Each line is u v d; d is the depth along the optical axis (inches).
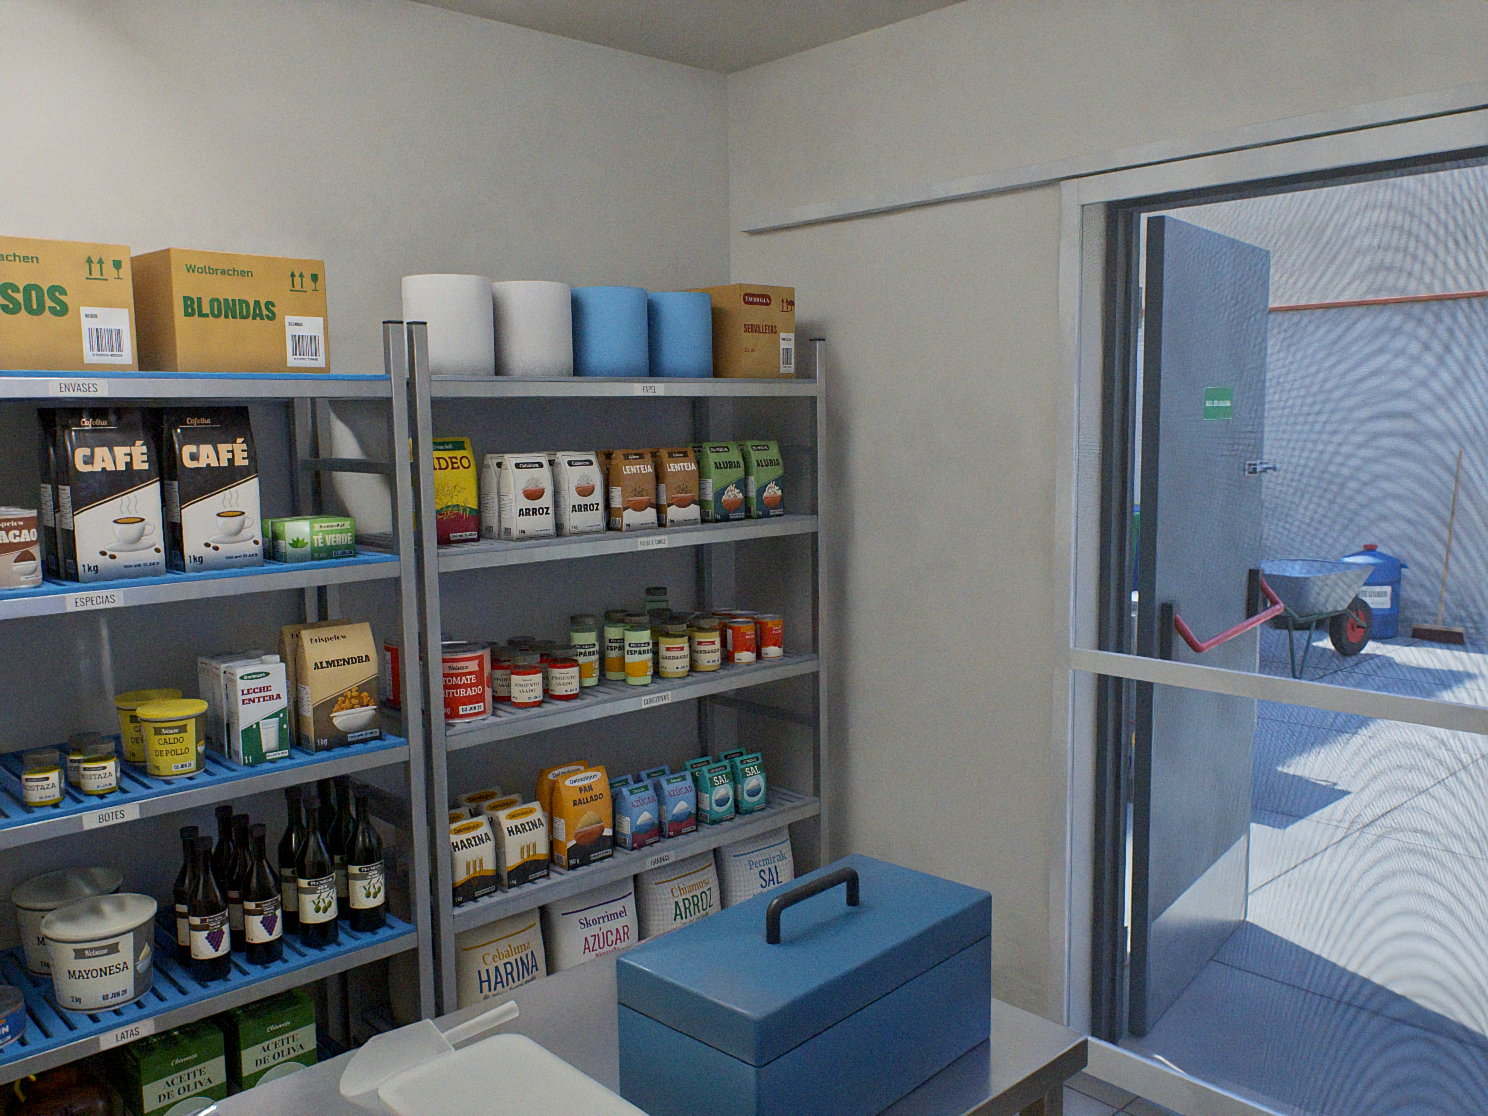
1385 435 94.75
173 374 86.39
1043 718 120.70
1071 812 118.28
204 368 89.38
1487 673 293.91
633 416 139.02
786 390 126.85
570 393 108.90
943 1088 55.11
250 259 91.26
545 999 64.02
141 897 93.65
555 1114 49.40
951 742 129.26
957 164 122.15
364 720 99.71
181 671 107.81
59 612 82.64
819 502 131.33
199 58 105.00
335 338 114.89
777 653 130.92
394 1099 47.62
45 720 100.87
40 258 82.03
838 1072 50.78
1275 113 99.45
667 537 117.62
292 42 110.17
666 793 122.36
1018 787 123.60
